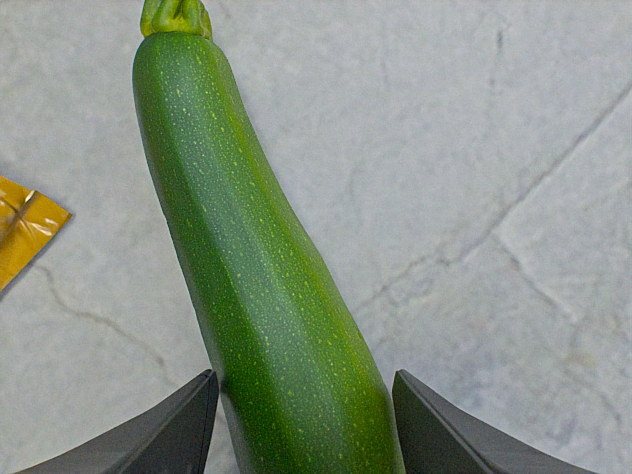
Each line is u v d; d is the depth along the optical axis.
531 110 0.180
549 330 0.177
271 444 0.132
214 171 0.147
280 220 0.149
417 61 0.182
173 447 0.103
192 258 0.148
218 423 0.183
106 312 0.186
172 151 0.148
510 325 0.178
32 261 0.188
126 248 0.186
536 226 0.179
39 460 0.186
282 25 0.185
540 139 0.179
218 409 0.183
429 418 0.108
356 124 0.183
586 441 0.176
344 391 0.136
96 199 0.187
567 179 0.178
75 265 0.187
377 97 0.183
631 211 0.177
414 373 0.180
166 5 0.155
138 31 0.188
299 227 0.158
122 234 0.186
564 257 0.178
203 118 0.149
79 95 0.188
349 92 0.183
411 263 0.181
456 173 0.181
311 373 0.134
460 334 0.179
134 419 0.099
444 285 0.180
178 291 0.185
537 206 0.179
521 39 0.181
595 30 0.179
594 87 0.179
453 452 0.093
